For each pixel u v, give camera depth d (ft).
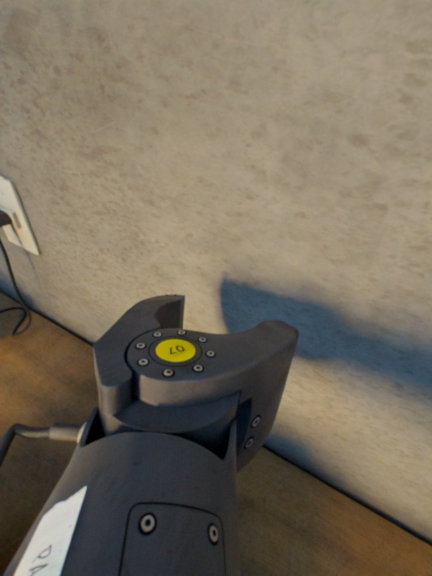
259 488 1.157
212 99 0.561
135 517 0.195
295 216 0.619
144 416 0.301
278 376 0.446
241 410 0.436
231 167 0.624
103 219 0.947
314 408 0.991
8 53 0.738
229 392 0.348
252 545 1.008
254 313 0.859
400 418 0.819
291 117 0.514
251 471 1.205
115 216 0.909
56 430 0.391
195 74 0.550
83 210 0.971
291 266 0.698
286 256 0.688
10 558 0.892
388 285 0.608
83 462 0.250
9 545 0.915
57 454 1.145
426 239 0.523
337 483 1.225
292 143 0.538
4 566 0.876
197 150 0.640
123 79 0.627
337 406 0.924
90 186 0.883
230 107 0.554
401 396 0.769
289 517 1.092
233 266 0.790
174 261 0.897
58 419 1.257
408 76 0.413
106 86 0.657
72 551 0.176
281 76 0.486
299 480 1.205
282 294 0.763
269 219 0.653
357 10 0.399
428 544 1.154
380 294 0.628
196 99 0.576
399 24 0.388
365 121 0.466
